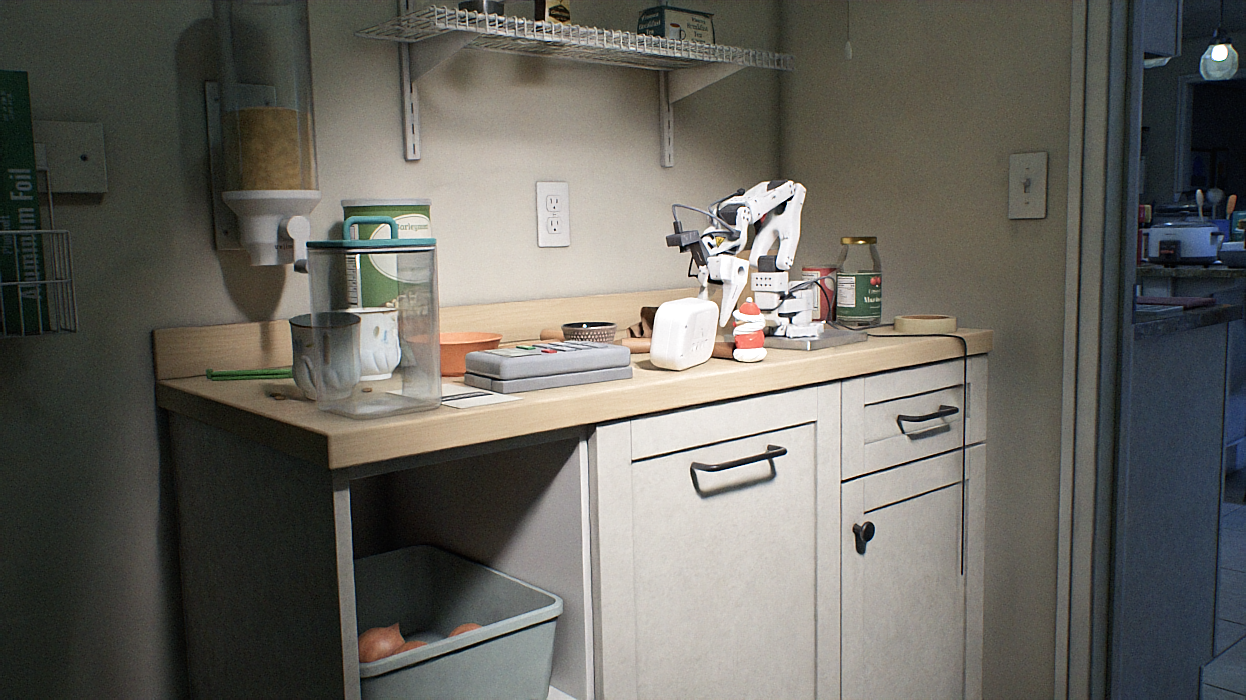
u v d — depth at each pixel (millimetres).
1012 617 1924
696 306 1397
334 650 1092
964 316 1941
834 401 1555
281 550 1178
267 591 1224
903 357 1646
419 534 1595
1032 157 1806
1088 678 1817
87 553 1392
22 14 1296
